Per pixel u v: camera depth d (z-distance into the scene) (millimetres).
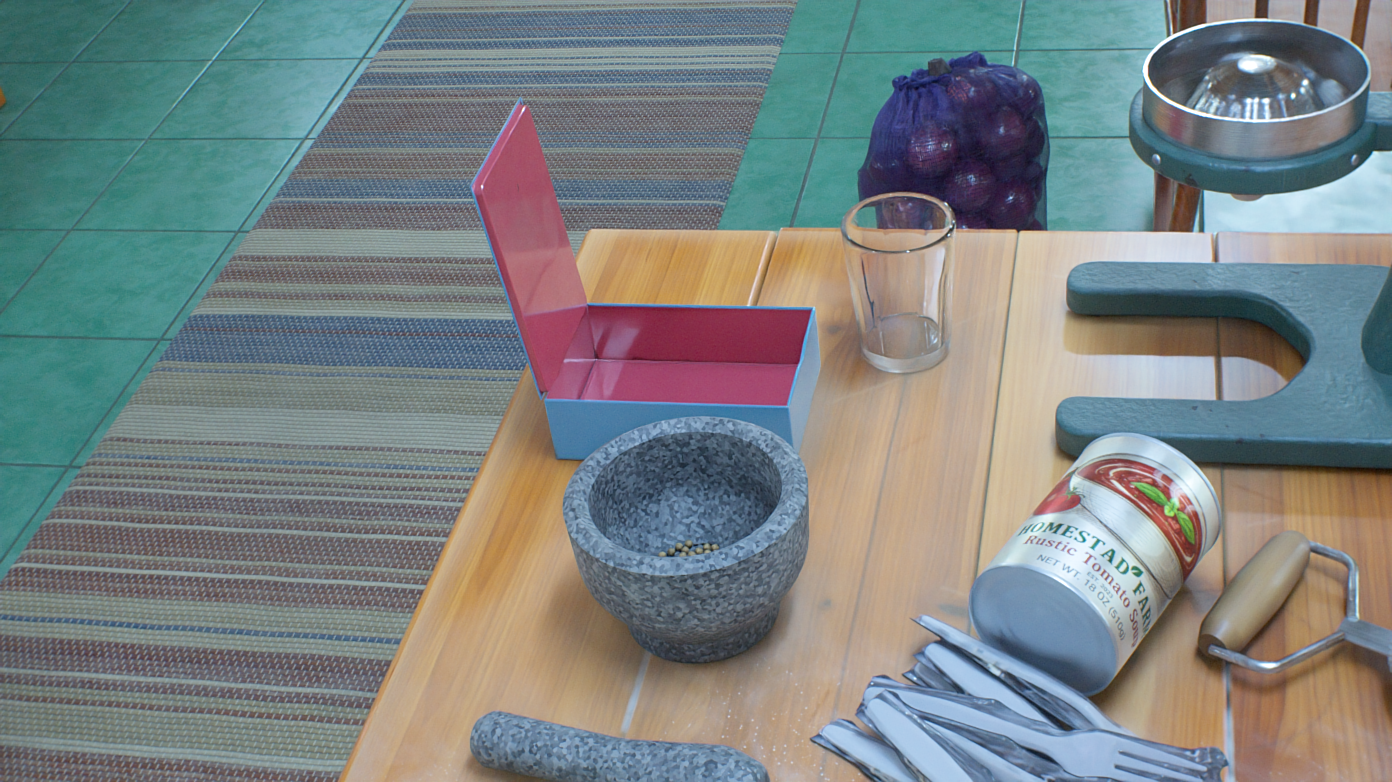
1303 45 1027
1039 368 1136
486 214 1023
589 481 964
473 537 1070
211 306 2999
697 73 3453
